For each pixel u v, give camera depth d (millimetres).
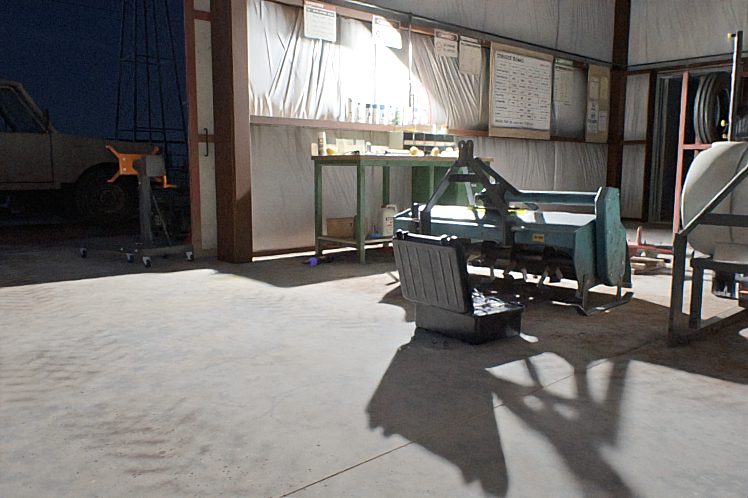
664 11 8772
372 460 1644
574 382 2251
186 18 4925
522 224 3550
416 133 6107
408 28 6075
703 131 5604
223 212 5102
